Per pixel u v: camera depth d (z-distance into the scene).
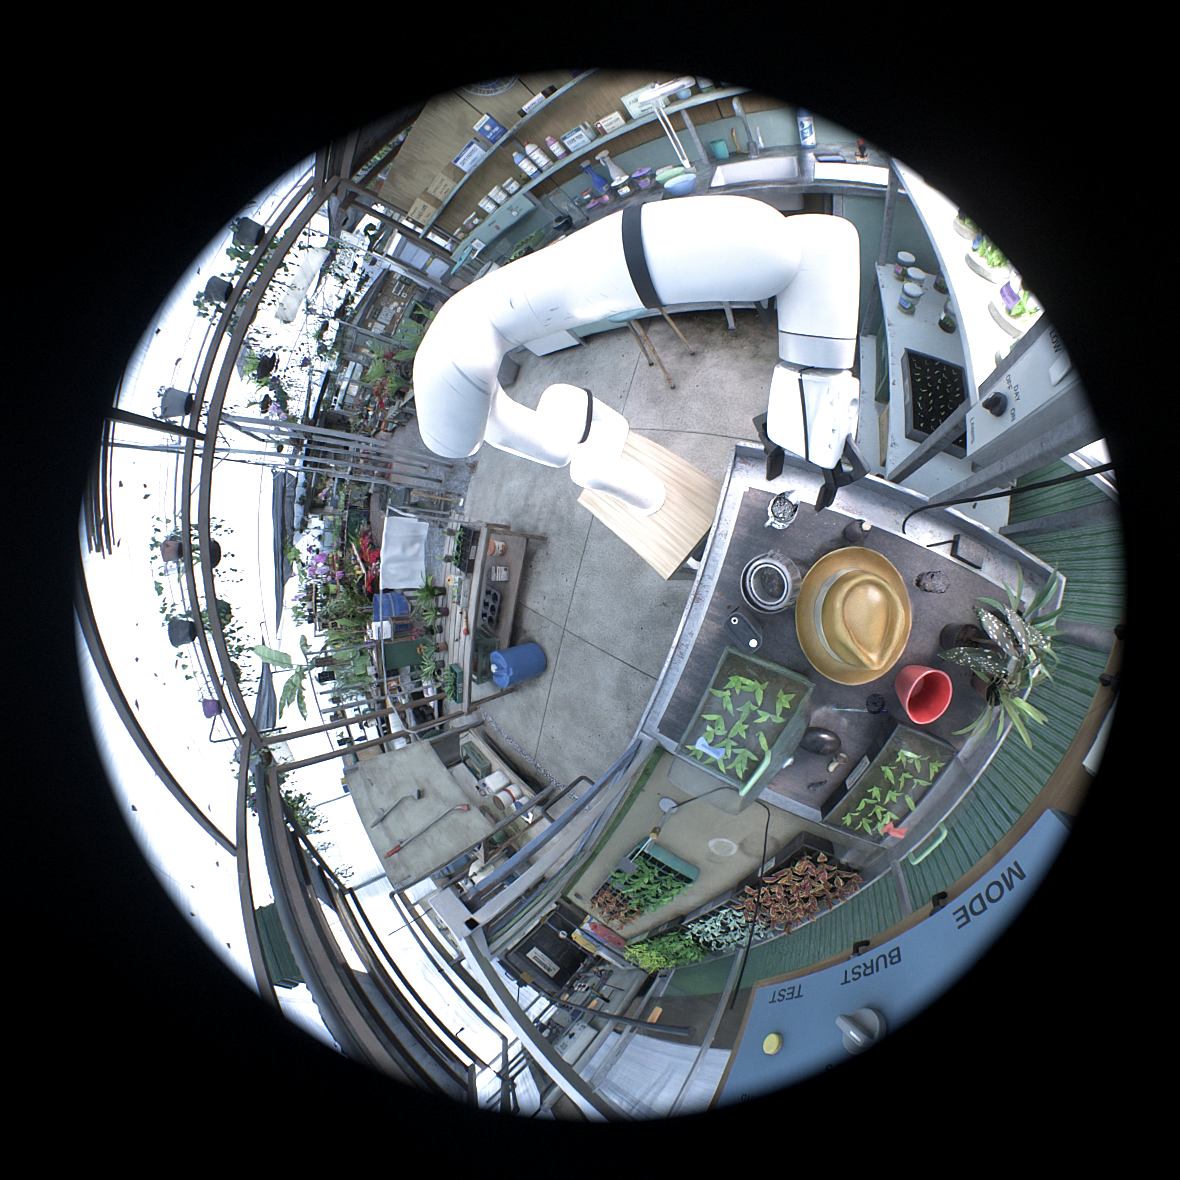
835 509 0.413
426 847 1.157
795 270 0.067
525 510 2.086
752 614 0.532
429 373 0.156
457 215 0.583
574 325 0.174
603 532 1.679
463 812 1.556
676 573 0.744
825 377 0.140
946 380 0.224
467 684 1.753
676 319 1.237
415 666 3.763
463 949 0.132
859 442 0.705
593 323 1.356
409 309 4.348
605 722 1.752
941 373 0.227
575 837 0.356
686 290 0.100
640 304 0.120
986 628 0.162
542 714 2.115
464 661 1.745
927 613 0.304
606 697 1.735
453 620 1.799
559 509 1.877
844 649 0.358
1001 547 0.171
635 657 1.599
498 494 2.297
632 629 1.601
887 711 0.348
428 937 1.336
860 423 0.684
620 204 0.469
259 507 2.918
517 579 1.916
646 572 1.531
